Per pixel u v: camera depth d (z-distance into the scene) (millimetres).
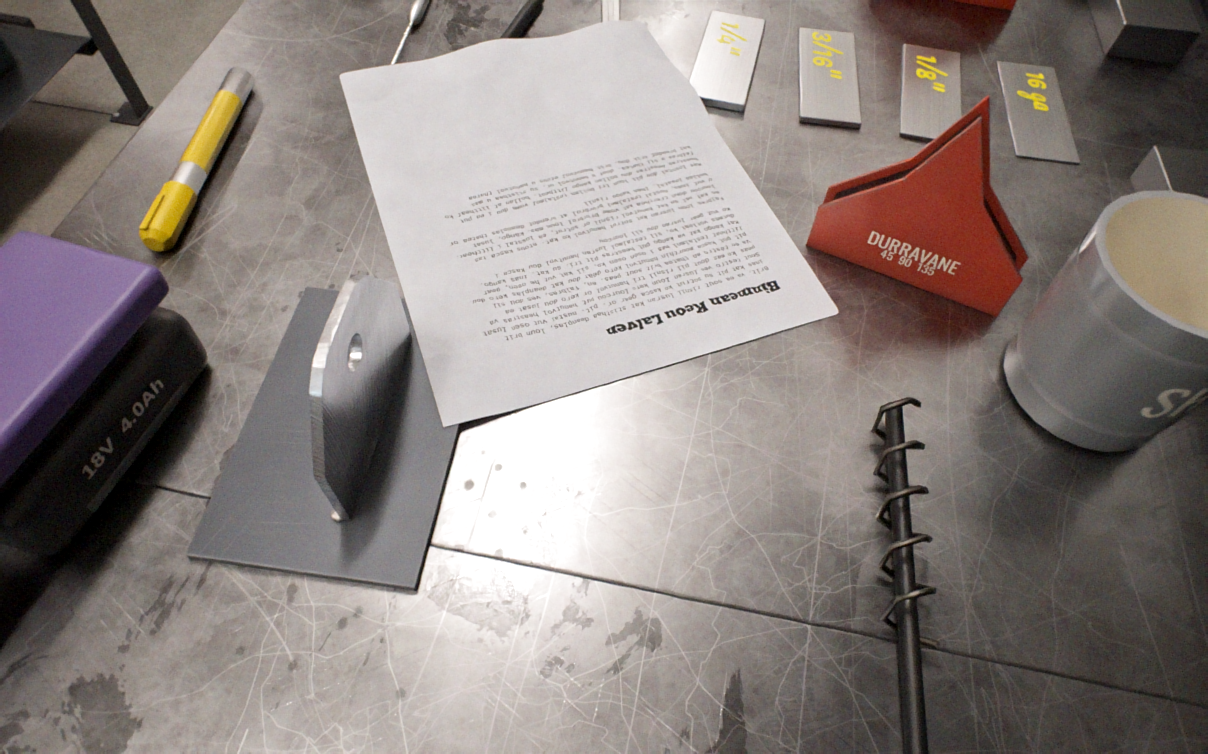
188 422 375
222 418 376
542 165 477
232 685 310
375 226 447
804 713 311
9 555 337
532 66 527
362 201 458
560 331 409
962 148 359
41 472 313
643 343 406
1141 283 382
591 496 360
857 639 327
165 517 348
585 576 340
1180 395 330
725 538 350
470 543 346
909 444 351
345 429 324
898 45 559
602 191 467
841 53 543
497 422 379
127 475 359
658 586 337
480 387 385
